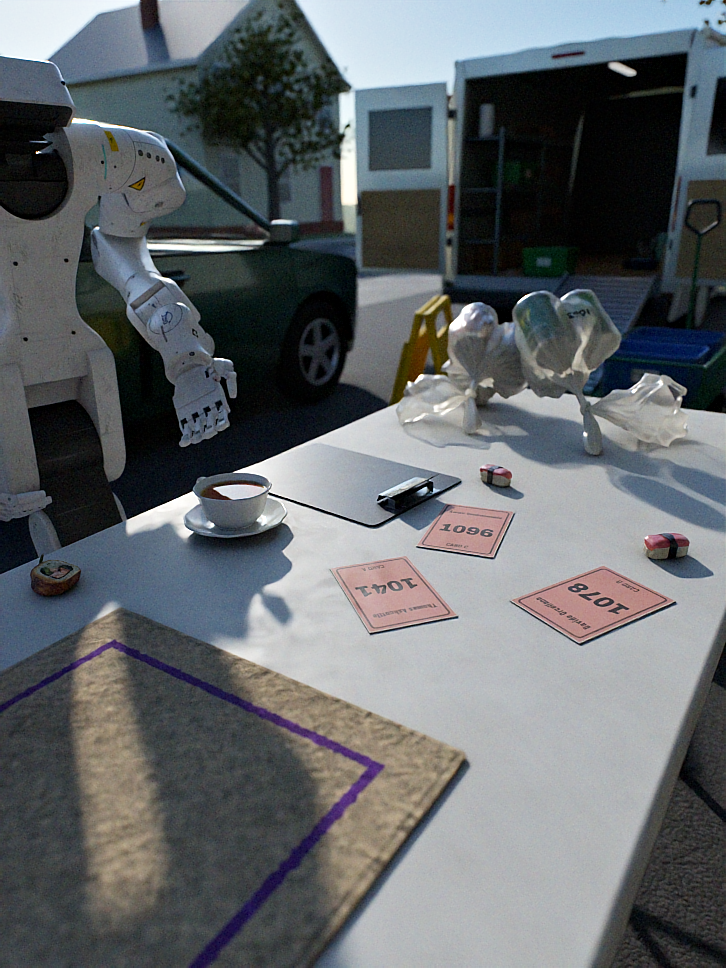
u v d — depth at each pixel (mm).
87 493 1189
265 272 3874
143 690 660
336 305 4568
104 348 1170
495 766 570
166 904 458
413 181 5963
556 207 7040
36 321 1076
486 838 506
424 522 1004
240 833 508
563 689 658
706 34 4706
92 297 3031
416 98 5739
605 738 598
